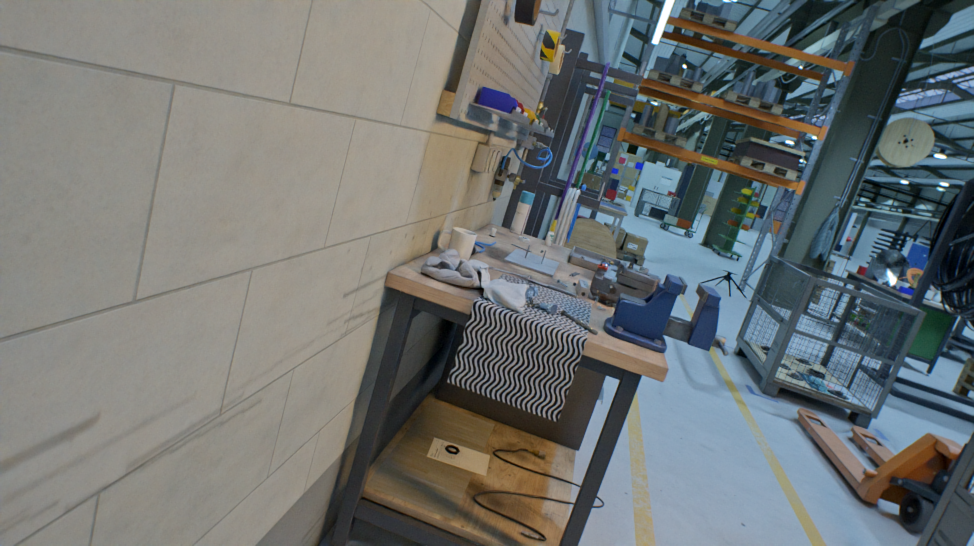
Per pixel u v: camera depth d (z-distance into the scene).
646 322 1.717
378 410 1.786
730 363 5.616
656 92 10.513
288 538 1.600
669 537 2.542
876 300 4.699
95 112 0.589
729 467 3.394
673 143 10.067
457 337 2.572
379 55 1.169
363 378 1.794
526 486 2.178
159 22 0.628
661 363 1.596
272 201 0.963
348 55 1.048
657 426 3.657
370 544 1.986
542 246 2.884
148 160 0.677
